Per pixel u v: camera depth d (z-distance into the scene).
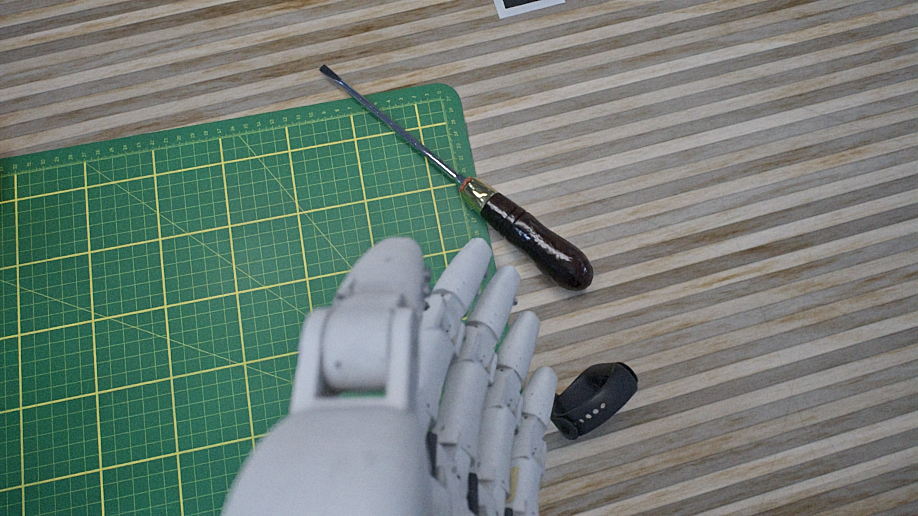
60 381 0.314
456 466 0.119
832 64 0.373
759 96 0.367
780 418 0.321
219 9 0.372
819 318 0.335
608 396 0.263
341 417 0.052
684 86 0.367
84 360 0.317
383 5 0.375
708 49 0.373
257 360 0.319
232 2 0.373
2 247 0.330
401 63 0.366
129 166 0.343
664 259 0.341
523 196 0.348
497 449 0.144
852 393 0.325
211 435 0.310
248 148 0.348
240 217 0.338
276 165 0.345
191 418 0.311
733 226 0.346
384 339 0.060
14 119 0.352
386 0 0.376
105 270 0.329
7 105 0.354
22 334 0.319
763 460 0.316
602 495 0.310
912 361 0.330
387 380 0.061
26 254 0.330
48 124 0.351
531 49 0.371
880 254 0.344
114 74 0.360
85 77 0.359
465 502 0.109
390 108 0.356
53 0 0.371
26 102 0.354
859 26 0.380
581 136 0.357
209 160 0.345
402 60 0.367
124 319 0.323
